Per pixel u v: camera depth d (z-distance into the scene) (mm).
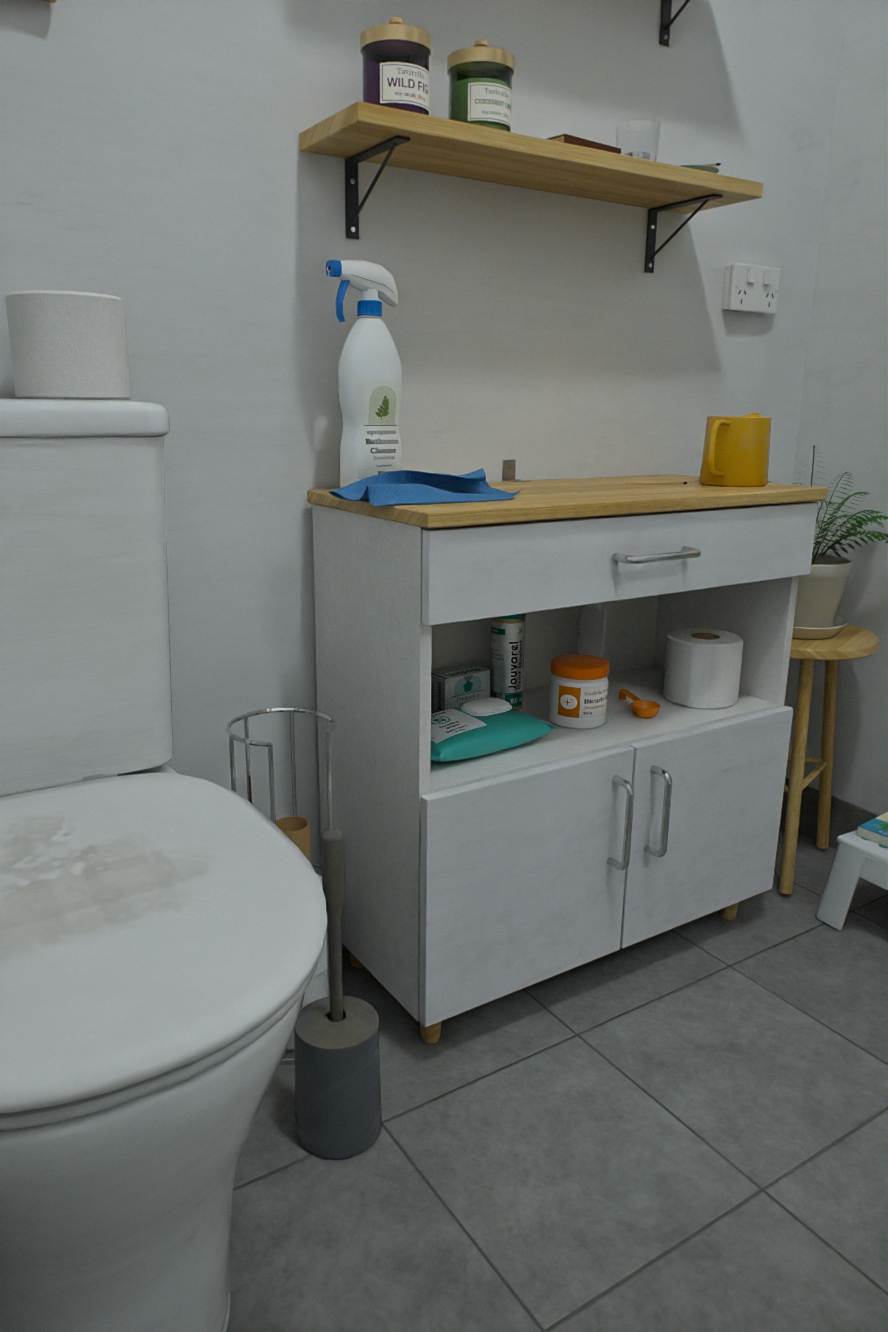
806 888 1625
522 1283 888
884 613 1633
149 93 1018
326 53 1110
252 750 1272
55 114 975
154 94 1021
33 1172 546
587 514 1090
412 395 1278
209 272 1096
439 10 1172
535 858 1188
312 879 732
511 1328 844
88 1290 671
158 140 1033
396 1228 946
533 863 1188
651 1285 887
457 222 1254
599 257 1394
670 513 1177
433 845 1092
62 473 896
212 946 626
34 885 700
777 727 1402
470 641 1401
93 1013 558
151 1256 687
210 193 1076
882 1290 884
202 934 640
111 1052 529
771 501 1262
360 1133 1031
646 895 1327
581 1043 1223
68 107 980
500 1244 929
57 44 962
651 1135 1070
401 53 1100
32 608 913
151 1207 635
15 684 923
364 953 1276
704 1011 1291
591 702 1290
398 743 1111
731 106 1463
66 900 678
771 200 1556
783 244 1595
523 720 1223
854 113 1556
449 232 1251
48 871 721
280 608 1246
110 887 698
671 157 1423
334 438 1231
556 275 1360
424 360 1276
